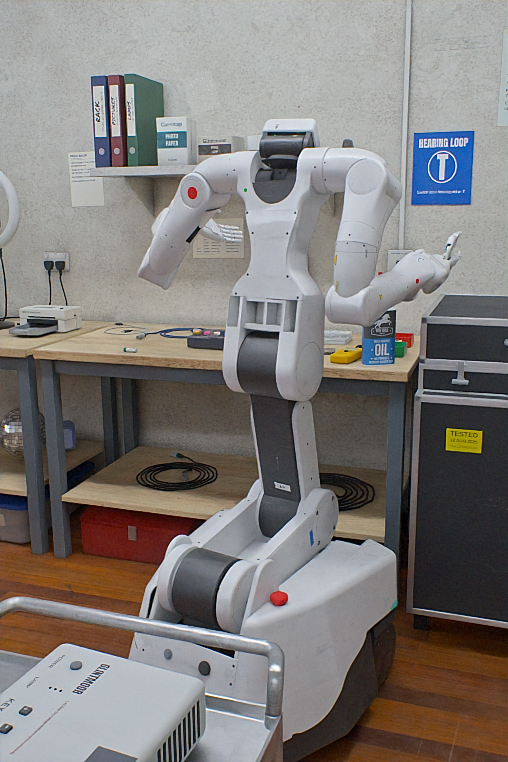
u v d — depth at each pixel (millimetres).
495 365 2013
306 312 1741
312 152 1696
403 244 2724
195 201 1875
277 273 1754
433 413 2019
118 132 2706
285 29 2700
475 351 2023
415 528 2102
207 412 3123
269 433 1878
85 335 2831
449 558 2091
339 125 2712
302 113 2744
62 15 2954
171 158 2709
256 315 1849
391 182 1615
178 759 929
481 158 2587
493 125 2553
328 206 2726
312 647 1680
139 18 2860
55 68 3011
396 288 1728
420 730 1833
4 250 3266
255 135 2617
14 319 3243
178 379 2453
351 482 2768
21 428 2924
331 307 1631
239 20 2745
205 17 2781
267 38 2727
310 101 2726
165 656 1694
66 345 2634
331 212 2762
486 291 2674
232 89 2806
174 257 1962
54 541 2734
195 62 2828
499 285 2656
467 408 1988
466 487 2033
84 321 3169
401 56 2598
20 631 2274
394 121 2650
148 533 2666
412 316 2775
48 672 1000
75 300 3208
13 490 2744
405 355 2409
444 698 1950
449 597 2115
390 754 1754
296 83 2728
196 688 970
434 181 2647
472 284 2684
